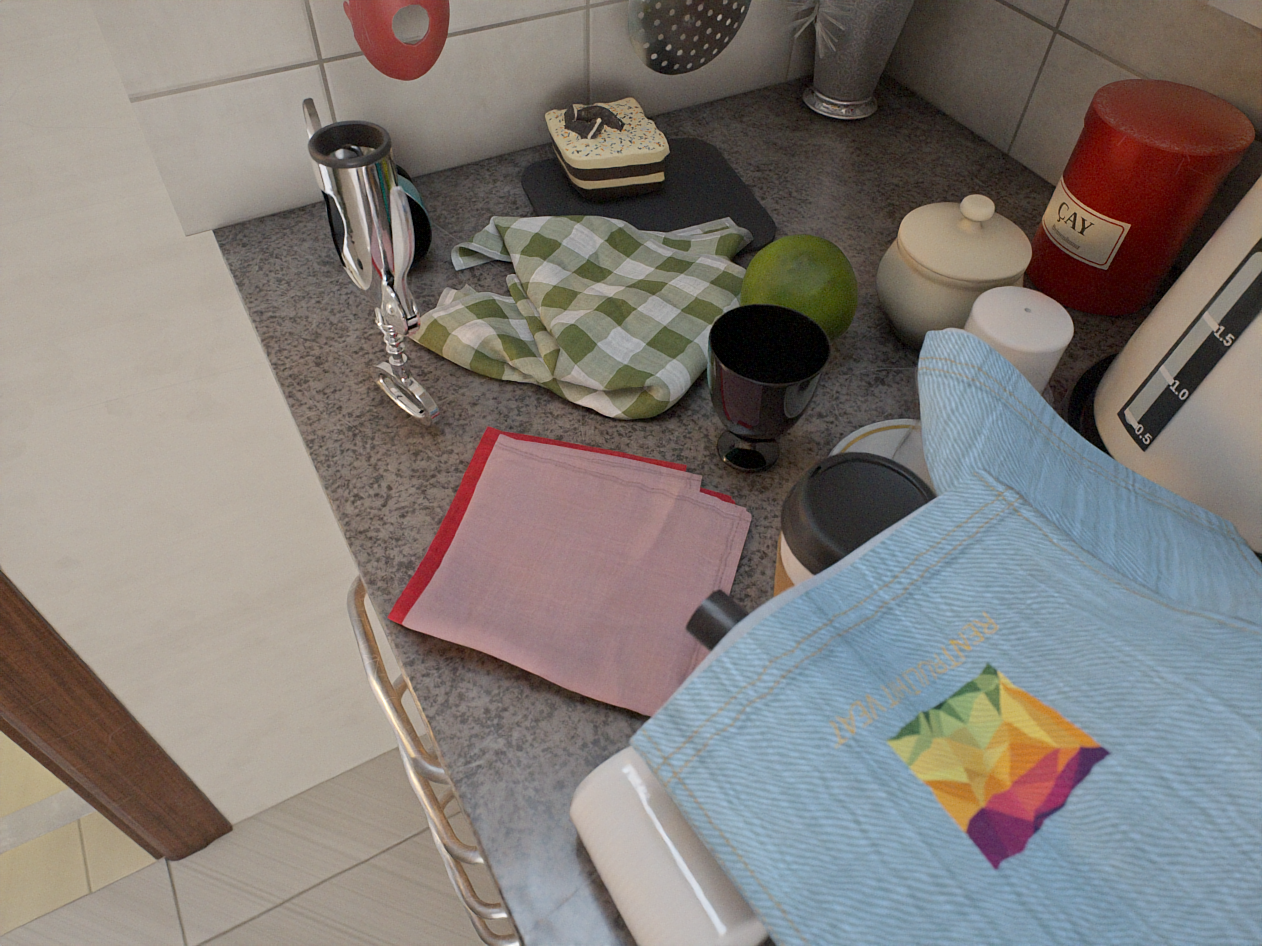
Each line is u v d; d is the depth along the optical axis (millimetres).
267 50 569
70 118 548
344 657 1094
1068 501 359
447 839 602
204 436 762
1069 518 351
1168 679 274
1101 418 482
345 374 542
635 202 662
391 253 425
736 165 707
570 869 361
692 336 535
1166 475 442
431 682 413
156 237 625
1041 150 697
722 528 469
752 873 274
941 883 259
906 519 342
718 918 302
